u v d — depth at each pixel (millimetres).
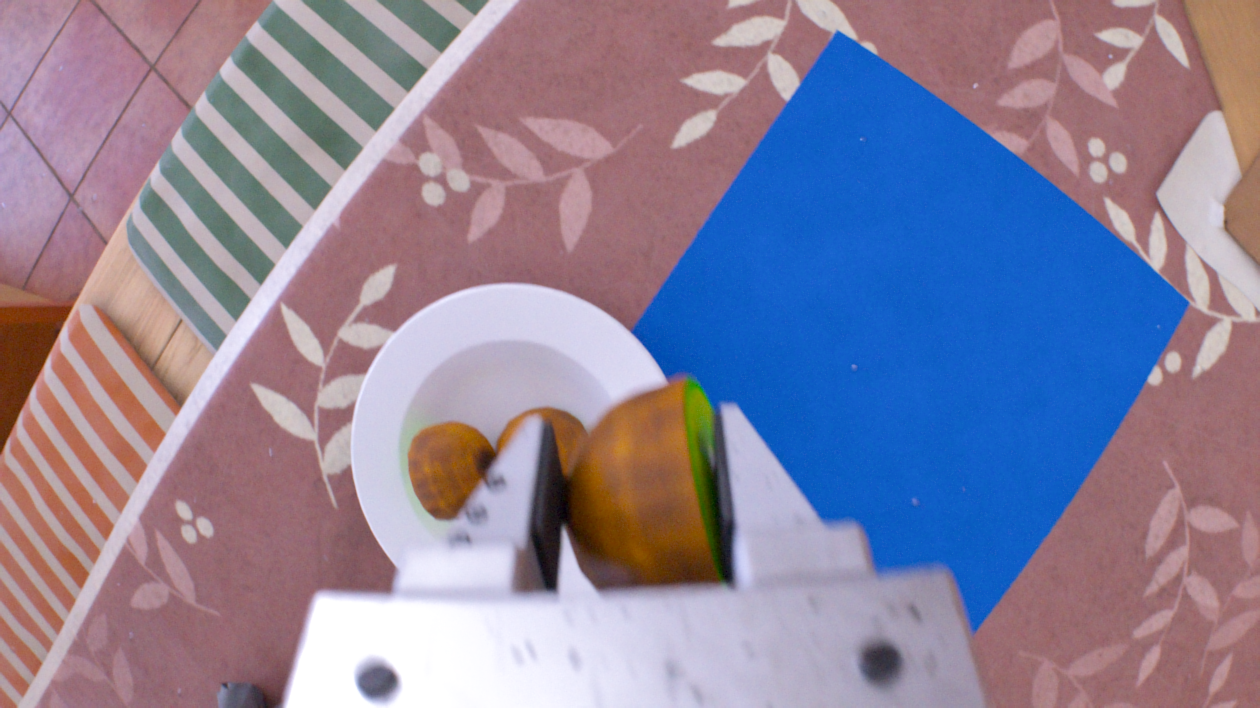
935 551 457
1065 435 445
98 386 792
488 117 463
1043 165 438
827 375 457
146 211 775
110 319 811
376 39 731
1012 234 442
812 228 454
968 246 445
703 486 154
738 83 453
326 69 737
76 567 811
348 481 489
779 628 102
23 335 1064
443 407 458
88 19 1297
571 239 467
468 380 456
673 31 453
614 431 159
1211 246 427
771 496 138
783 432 462
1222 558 437
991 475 451
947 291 448
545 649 102
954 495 454
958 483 453
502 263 471
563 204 466
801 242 455
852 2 443
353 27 732
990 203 442
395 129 467
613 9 454
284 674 505
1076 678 452
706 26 452
